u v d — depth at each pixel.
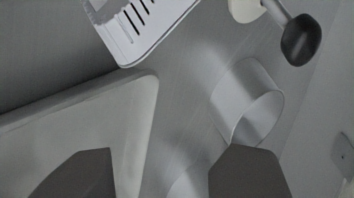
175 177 0.769
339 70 0.797
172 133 0.707
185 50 0.632
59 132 0.580
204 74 0.677
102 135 0.623
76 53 0.539
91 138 0.615
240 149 0.209
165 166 0.739
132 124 0.634
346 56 0.782
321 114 0.841
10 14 0.470
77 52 0.539
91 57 0.553
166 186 0.768
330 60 0.807
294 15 0.720
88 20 0.525
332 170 0.844
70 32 0.520
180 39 0.616
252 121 0.757
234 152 0.206
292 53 0.584
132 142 0.647
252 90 0.685
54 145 0.586
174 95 0.666
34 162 0.583
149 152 0.700
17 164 0.569
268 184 0.184
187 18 0.604
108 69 0.577
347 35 0.774
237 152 0.206
